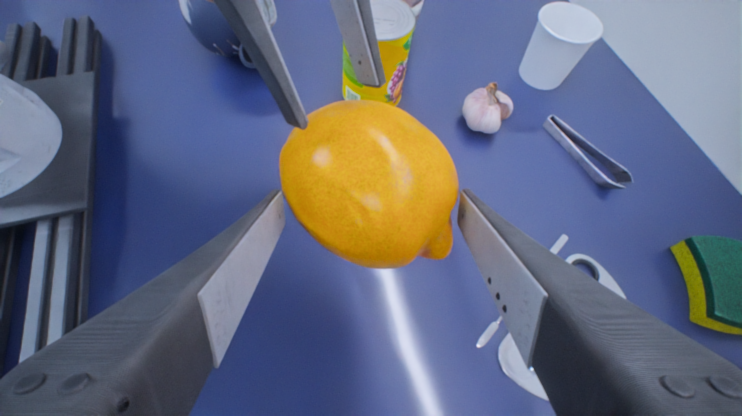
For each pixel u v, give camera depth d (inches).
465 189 6.60
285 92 5.24
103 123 16.32
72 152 13.79
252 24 4.67
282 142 16.42
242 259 4.63
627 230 15.32
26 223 13.86
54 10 19.72
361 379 12.00
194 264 3.99
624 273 14.37
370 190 5.60
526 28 21.47
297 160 6.10
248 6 4.56
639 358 2.59
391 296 13.37
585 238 15.01
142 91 17.35
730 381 2.37
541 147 17.19
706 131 17.35
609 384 2.58
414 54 19.78
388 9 14.96
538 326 3.62
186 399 3.29
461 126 17.52
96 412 2.29
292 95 5.31
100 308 12.56
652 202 16.07
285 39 19.73
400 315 13.06
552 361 3.36
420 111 17.82
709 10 16.18
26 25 17.28
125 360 2.65
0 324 11.73
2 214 12.44
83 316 12.13
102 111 16.64
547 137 17.51
